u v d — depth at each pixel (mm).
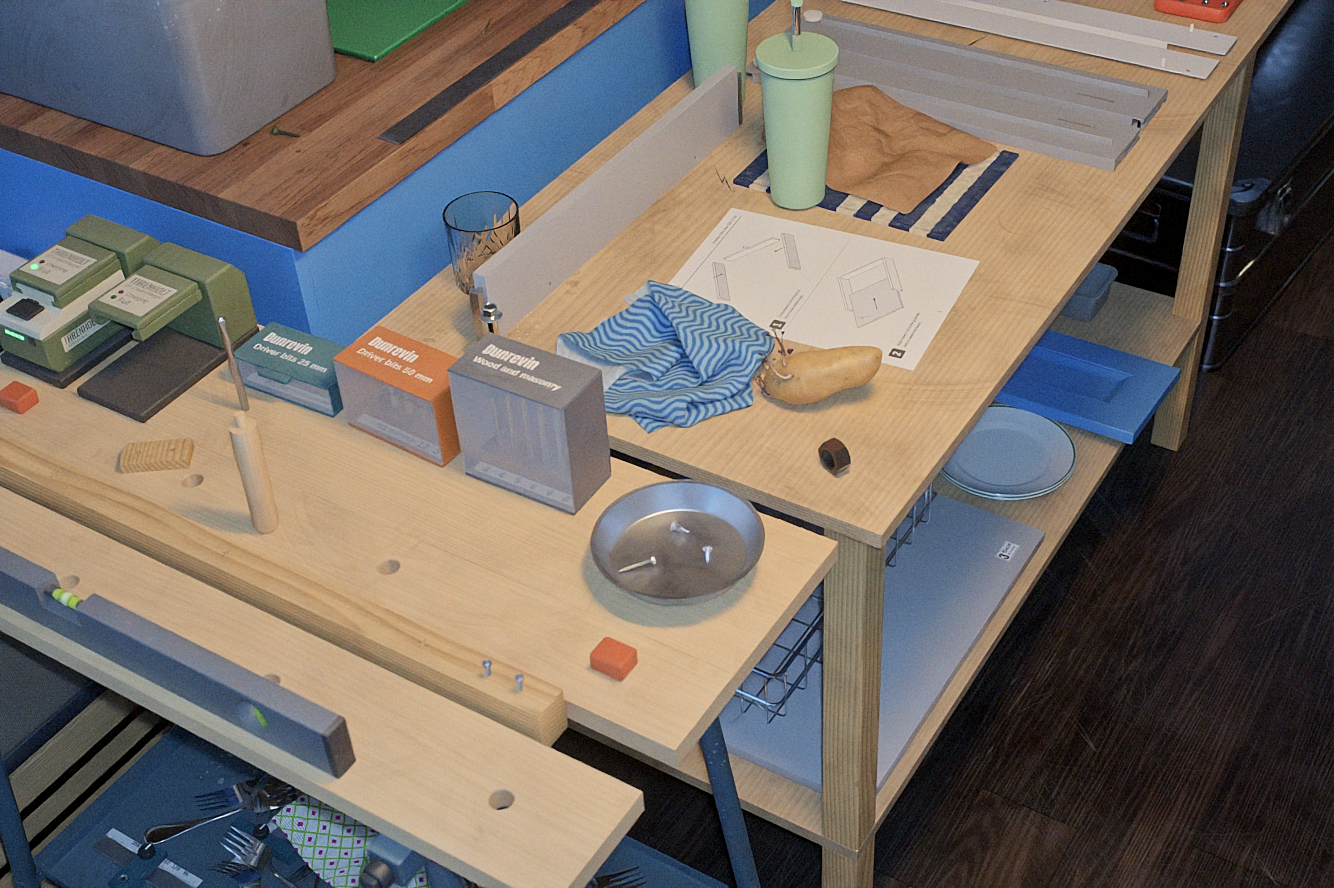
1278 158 2786
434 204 1937
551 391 1471
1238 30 2221
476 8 2081
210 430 1658
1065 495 2316
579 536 1511
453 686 1368
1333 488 2679
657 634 1414
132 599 1481
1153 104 2053
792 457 1609
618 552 1475
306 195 1761
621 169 1887
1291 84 2971
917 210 1922
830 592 1653
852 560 1608
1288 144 2818
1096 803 2236
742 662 1384
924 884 2154
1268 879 2132
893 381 1690
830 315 1781
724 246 1893
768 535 1499
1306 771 2257
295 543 1525
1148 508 2667
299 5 1857
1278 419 2815
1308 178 2953
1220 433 2796
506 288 1764
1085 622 2487
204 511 1565
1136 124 2045
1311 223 3086
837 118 2033
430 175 1913
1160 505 2671
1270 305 3044
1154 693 2375
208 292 1693
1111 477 2728
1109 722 2340
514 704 1335
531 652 1406
